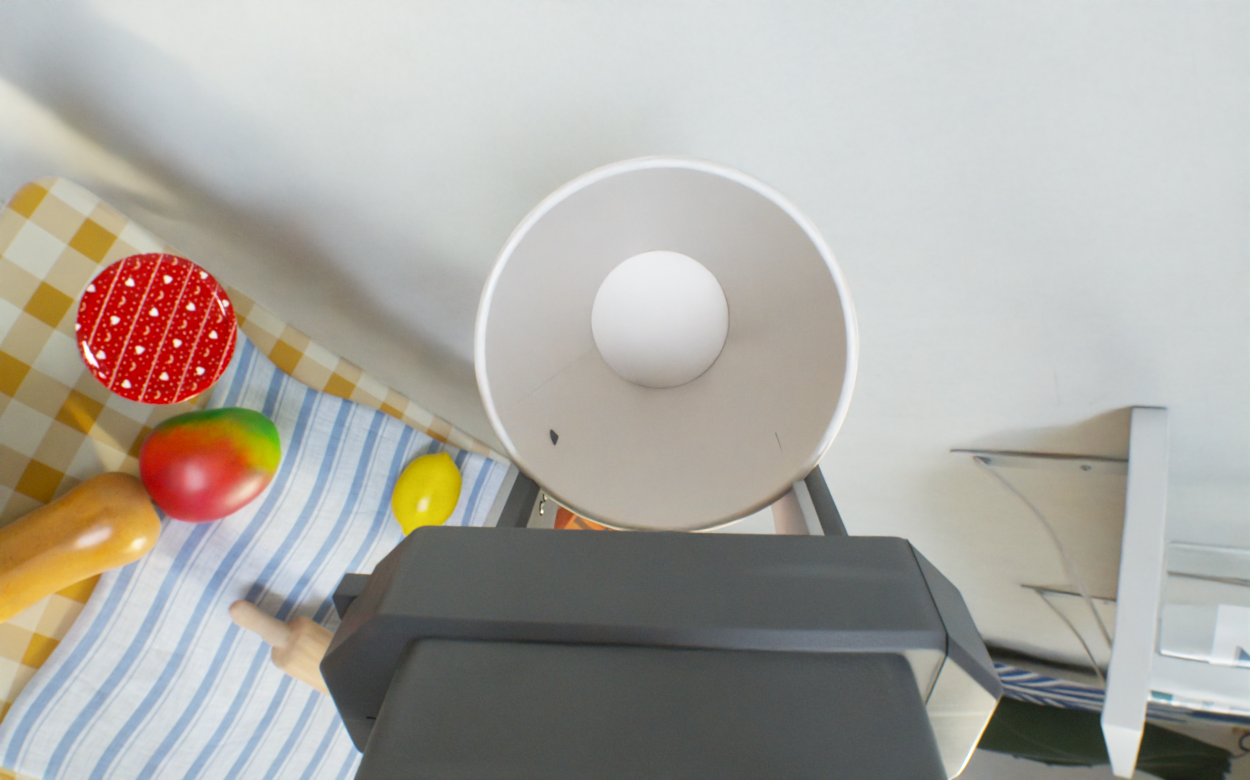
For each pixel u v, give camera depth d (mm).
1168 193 254
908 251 351
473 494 614
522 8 294
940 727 107
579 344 249
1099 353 364
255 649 467
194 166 560
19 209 354
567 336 232
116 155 595
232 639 455
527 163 399
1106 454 460
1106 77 222
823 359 163
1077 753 1331
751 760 83
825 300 156
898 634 98
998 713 1451
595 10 282
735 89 296
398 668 99
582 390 227
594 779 82
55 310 373
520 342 179
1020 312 360
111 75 461
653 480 185
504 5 296
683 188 162
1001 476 557
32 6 402
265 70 399
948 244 335
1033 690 1202
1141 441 380
